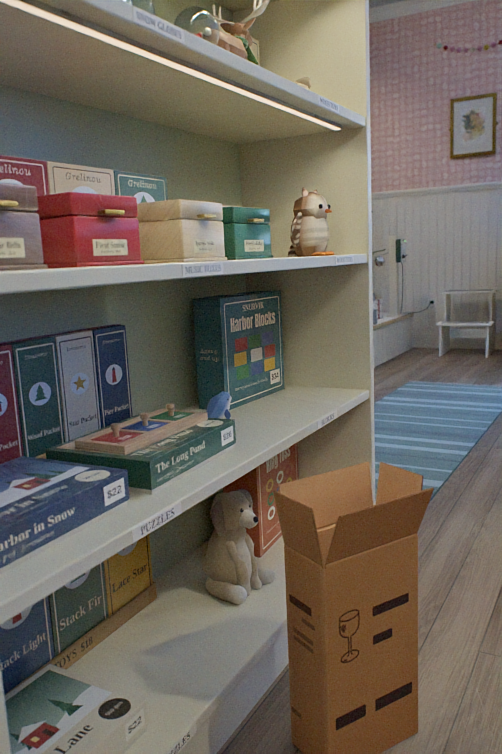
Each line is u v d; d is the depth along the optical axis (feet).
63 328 3.912
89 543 2.663
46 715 3.137
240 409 4.911
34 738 2.987
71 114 3.889
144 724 3.216
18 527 2.475
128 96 3.812
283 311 5.657
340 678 3.327
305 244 4.957
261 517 5.052
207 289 5.254
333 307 5.434
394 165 17.964
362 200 5.162
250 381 5.122
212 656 3.836
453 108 16.913
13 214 2.532
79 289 4.013
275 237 5.569
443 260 17.787
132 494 3.206
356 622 3.336
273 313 5.363
